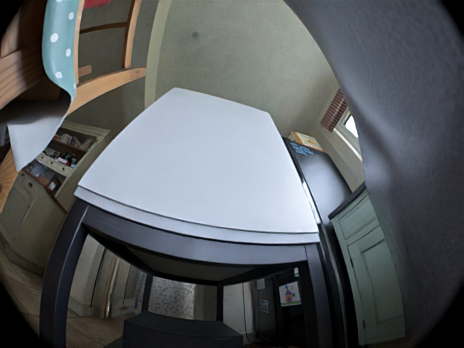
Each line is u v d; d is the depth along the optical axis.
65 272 0.105
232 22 1.124
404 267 0.070
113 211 0.245
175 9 0.970
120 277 0.944
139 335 0.173
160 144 0.440
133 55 1.052
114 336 0.287
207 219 0.313
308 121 1.881
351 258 0.475
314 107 1.741
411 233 0.057
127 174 0.319
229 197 0.378
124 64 0.364
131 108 1.436
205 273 0.694
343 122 1.487
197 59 1.386
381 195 0.135
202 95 0.887
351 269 0.445
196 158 0.447
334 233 0.681
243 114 0.836
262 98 1.700
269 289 0.853
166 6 0.882
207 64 1.431
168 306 1.113
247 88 1.623
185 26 1.123
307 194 0.873
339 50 0.067
